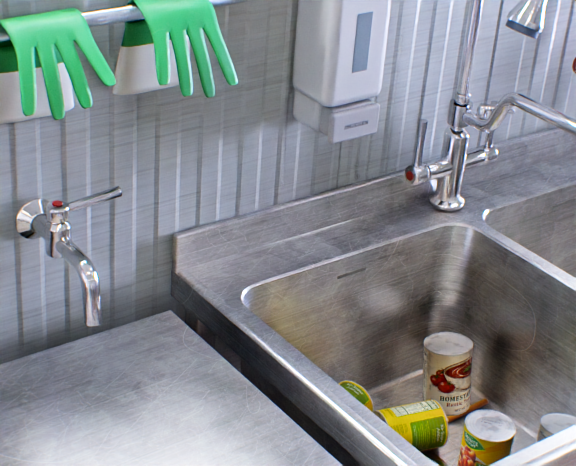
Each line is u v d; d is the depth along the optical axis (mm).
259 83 1771
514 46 2079
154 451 1493
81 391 1586
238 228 1849
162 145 1713
